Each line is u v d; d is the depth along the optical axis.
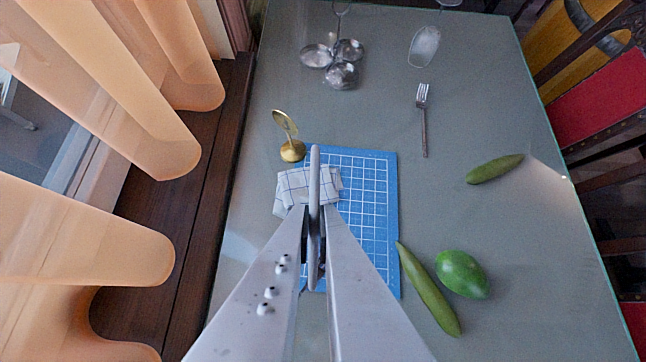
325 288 0.439
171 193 0.469
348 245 0.079
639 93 0.583
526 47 1.233
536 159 0.584
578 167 1.347
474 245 0.495
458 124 0.610
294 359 0.404
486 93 0.655
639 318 0.559
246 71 0.597
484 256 0.488
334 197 0.491
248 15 0.697
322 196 0.490
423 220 0.509
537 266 0.487
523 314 0.451
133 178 0.476
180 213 0.456
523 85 0.675
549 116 0.785
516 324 0.444
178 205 0.461
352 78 0.628
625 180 0.606
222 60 0.606
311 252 0.114
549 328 0.445
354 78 0.628
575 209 0.540
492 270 0.478
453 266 0.409
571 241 0.511
